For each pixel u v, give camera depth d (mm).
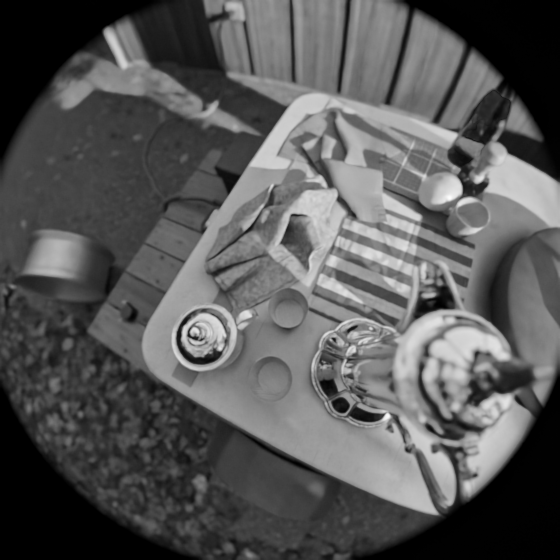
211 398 390
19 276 1132
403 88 1741
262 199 465
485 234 453
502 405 122
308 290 441
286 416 374
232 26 1835
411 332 157
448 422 125
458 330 139
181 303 449
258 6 1612
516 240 444
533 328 332
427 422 137
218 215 509
